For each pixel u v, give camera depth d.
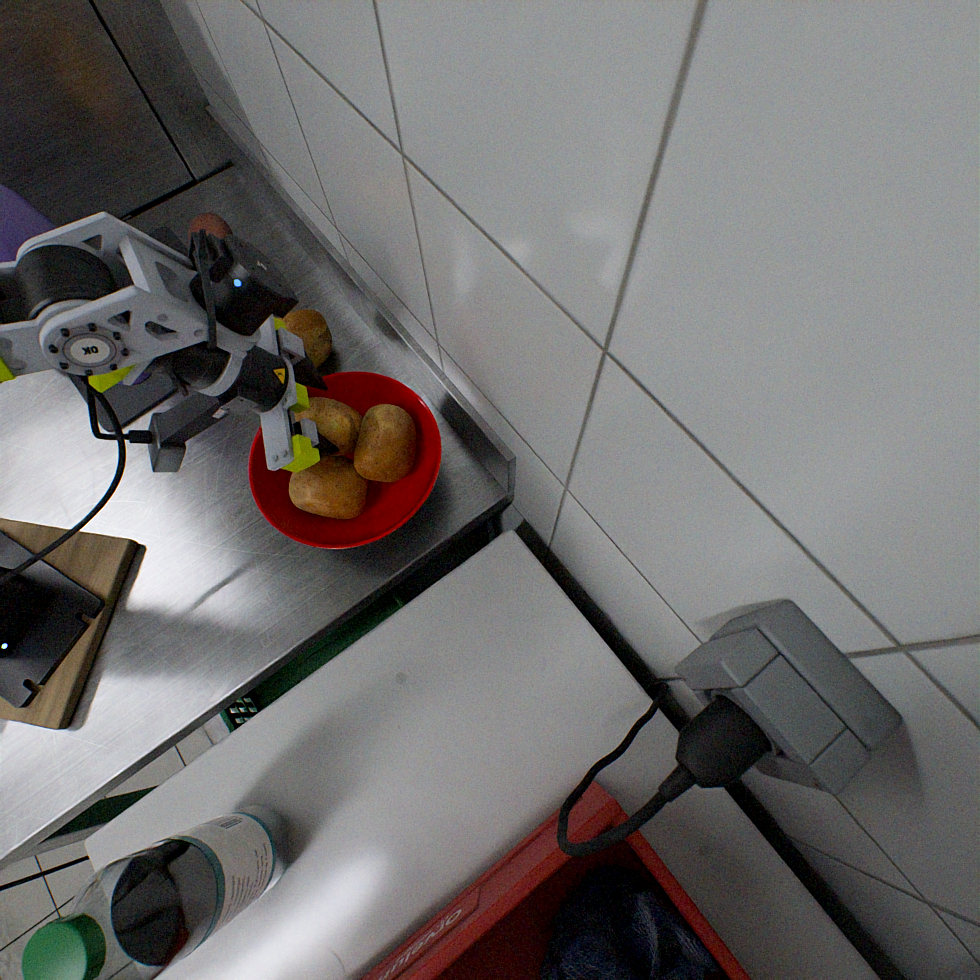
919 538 0.188
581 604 0.696
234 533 0.617
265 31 0.415
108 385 0.378
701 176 0.175
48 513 0.632
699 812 0.513
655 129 0.178
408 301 0.532
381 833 0.514
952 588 0.188
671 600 0.424
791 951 0.471
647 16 0.157
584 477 0.423
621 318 0.258
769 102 0.143
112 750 0.537
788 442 0.214
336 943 0.483
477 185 0.294
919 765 0.270
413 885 0.498
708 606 0.373
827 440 0.197
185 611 0.586
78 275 0.320
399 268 0.493
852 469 0.195
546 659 0.568
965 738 0.229
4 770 0.532
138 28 0.647
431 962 0.380
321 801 0.525
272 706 0.559
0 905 1.210
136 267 0.341
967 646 0.198
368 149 0.388
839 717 0.259
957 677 0.212
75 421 0.677
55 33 0.602
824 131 0.136
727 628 0.328
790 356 0.188
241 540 0.614
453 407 0.593
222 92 0.654
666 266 0.213
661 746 0.535
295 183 0.623
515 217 0.282
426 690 0.560
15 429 0.675
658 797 0.279
